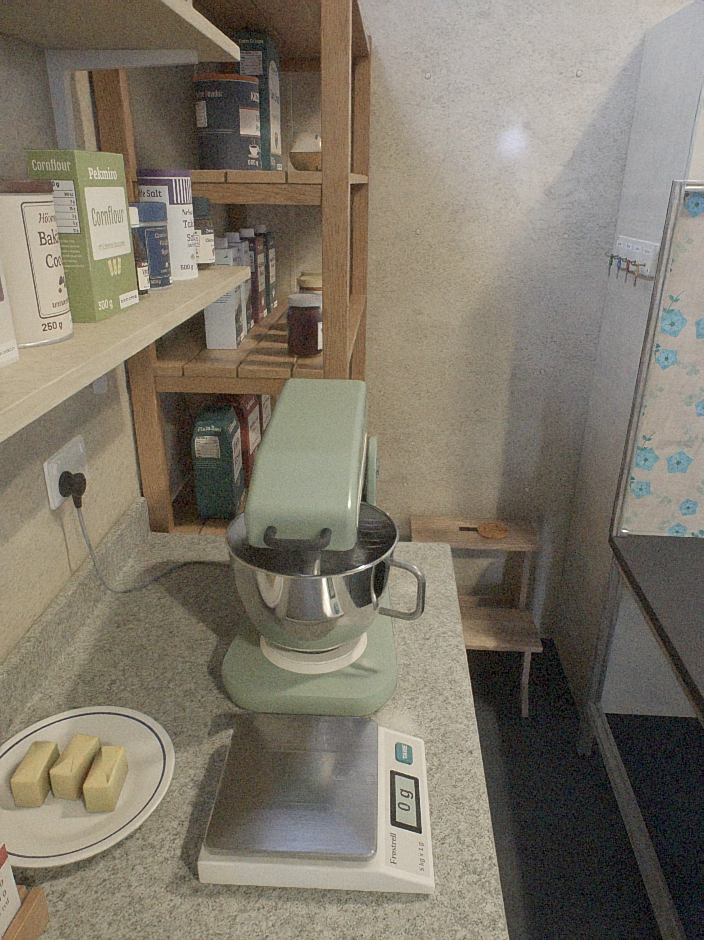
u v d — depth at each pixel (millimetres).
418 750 785
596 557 1993
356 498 749
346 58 1004
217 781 767
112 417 1169
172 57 886
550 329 2046
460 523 2217
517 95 1810
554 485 2245
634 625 1912
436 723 853
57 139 933
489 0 1731
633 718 2106
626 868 1644
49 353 531
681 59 1509
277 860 640
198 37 807
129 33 789
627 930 1508
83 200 605
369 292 2035
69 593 981
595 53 1762
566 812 1789
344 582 790
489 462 2226
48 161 592
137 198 1105
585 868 1643
